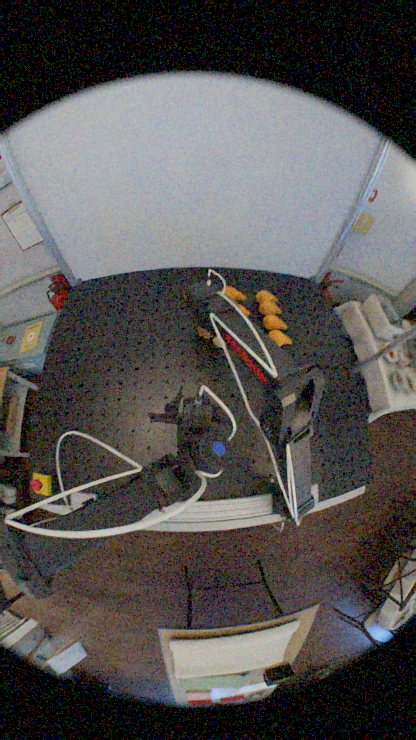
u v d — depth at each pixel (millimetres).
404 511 972
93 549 138
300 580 916
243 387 589
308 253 632
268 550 1064
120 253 667
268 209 467
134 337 652
